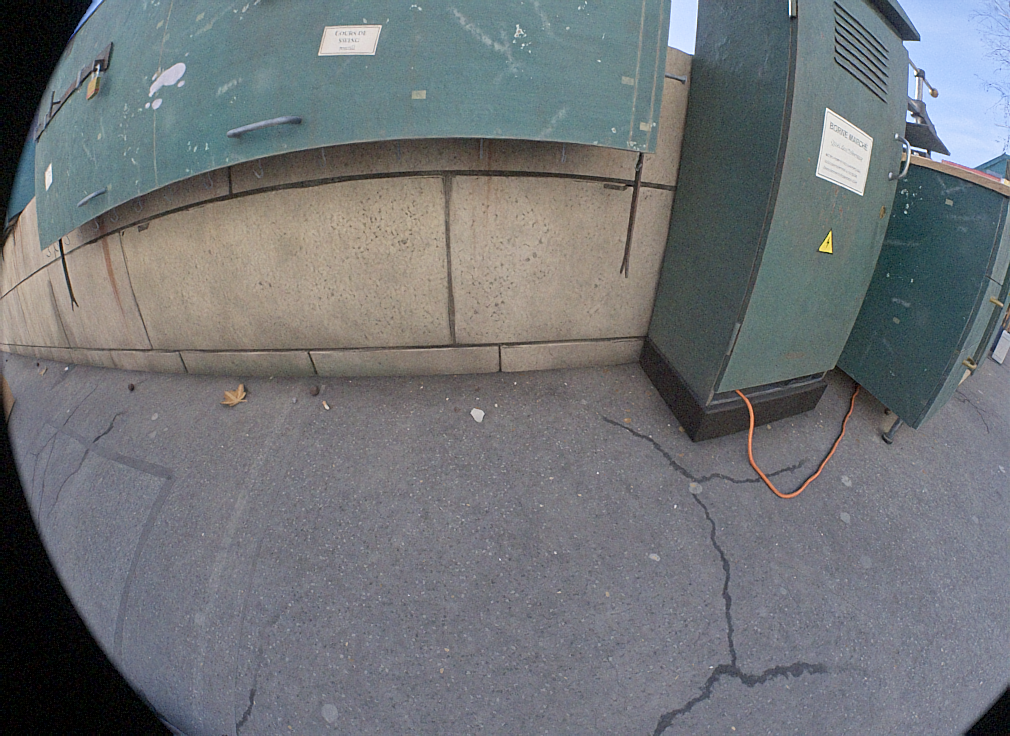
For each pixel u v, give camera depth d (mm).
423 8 337
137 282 458
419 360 832
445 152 631
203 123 287
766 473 632
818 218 512
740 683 253
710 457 680
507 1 362
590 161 714
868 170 488
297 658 205
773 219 489
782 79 399
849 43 348
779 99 418
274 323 685
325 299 702
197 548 263
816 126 422
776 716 184
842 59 364
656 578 434
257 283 627
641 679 282
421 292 762
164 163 276
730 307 610
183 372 625
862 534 448
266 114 335
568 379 907
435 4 338
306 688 169
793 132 421
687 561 460
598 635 347
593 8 392
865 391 920
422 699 223
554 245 791
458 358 862
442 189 672
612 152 715
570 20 397
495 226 735
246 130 307
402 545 438
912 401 602
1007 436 566
